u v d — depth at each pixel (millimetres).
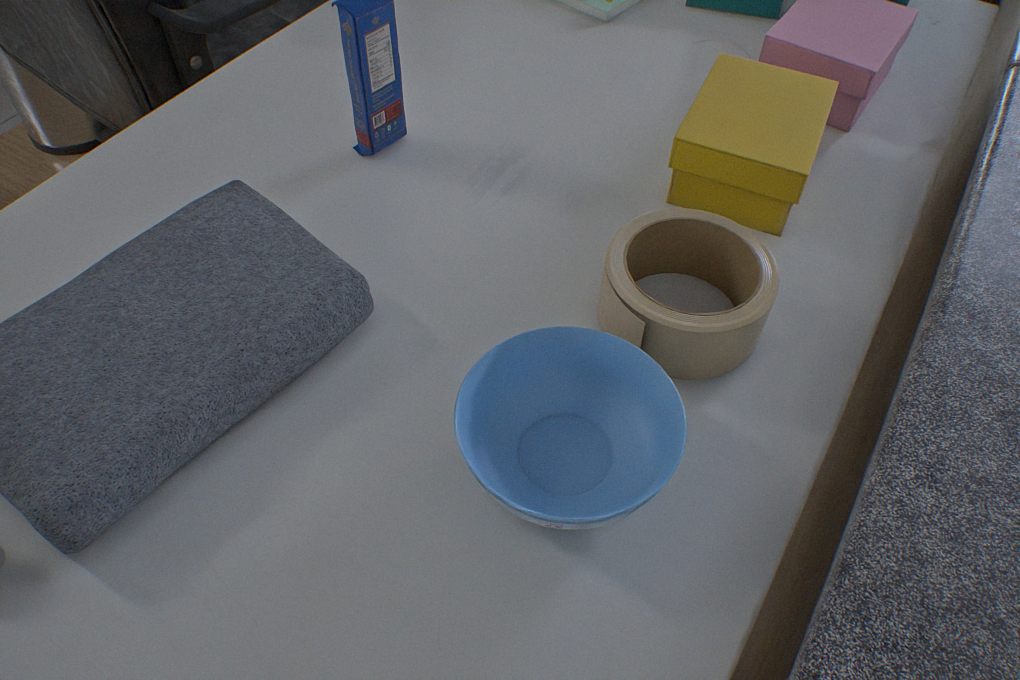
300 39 653
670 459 352
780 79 516
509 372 396
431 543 359
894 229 500
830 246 489
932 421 332
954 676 262
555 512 357
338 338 419
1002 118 483
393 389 416
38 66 1036
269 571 349
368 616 336
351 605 339
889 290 466
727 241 437
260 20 1140
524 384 401
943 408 336
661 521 366
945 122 580
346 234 494
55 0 823
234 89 603
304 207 511
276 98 595
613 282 407
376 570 350
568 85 607
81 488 335
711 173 479
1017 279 388
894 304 713
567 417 400
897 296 721
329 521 366
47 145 1730
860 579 286
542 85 607
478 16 678
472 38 653
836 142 561
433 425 401
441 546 358
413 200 516
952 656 267
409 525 365
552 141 559
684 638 330
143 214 507
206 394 373
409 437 396
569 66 625
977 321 369
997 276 389
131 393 369
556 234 495
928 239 679
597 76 616
